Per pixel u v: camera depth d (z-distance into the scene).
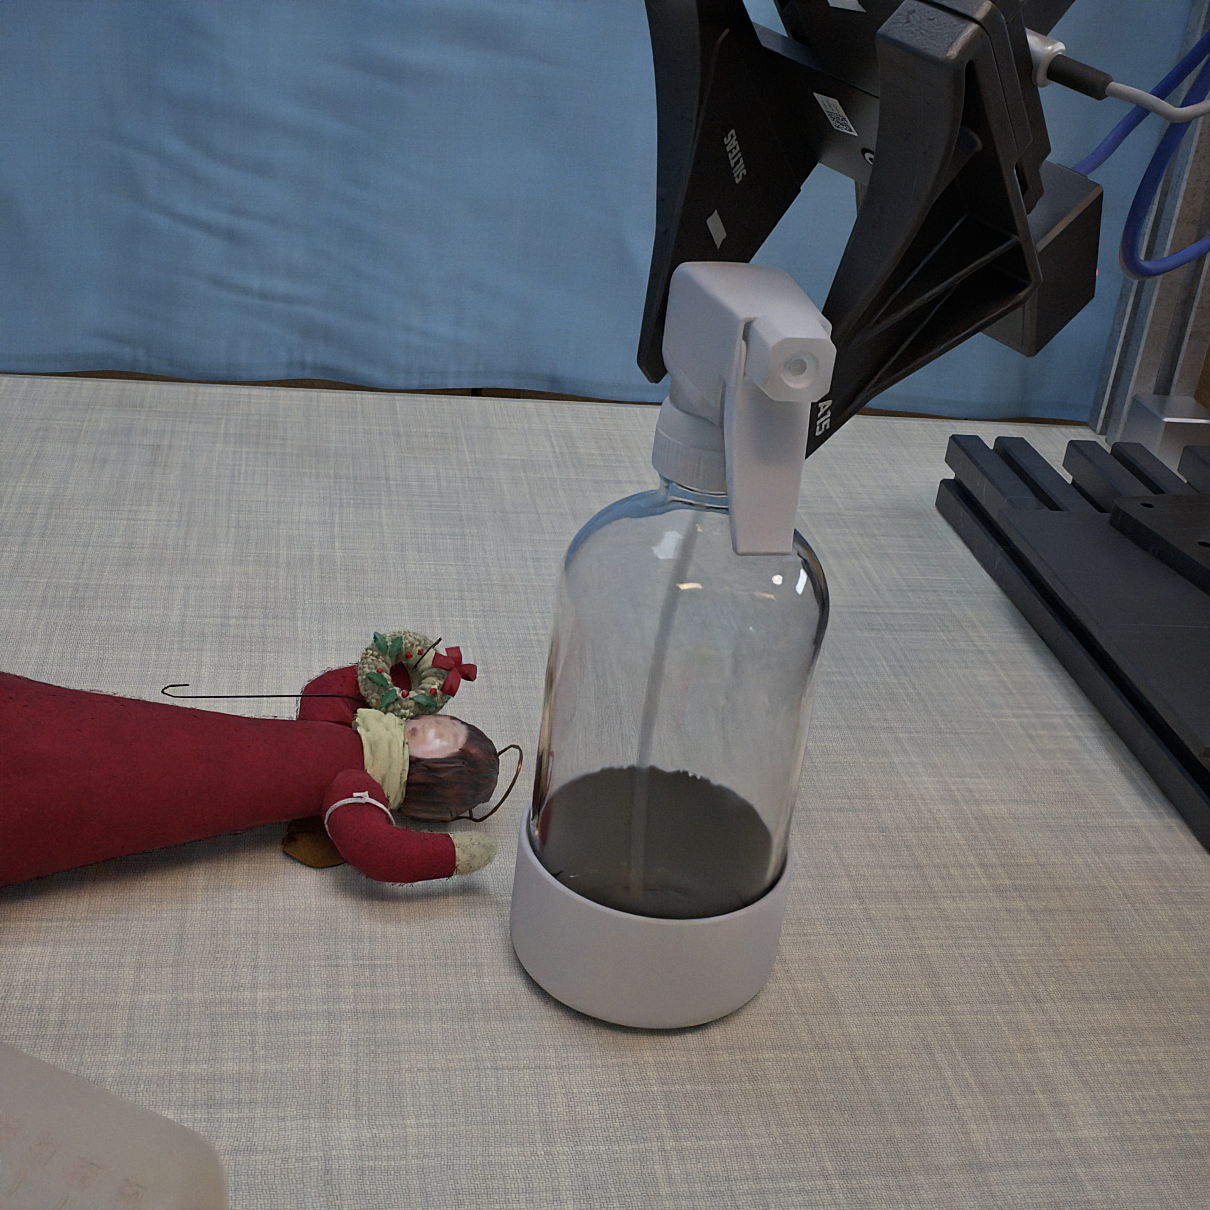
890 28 0.365
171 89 0.853
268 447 0.845
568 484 0.843
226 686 0.635
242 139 0.867
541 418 0.922
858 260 0.407
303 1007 0.481
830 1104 0.468
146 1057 0.457
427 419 0.902
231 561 0.728
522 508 0.811
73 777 0.494
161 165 0.870
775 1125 0.459
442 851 0.520
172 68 0.848
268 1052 0.464
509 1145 0.442
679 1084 0.469
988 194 0.412
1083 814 0.617
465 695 0.647
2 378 0.891
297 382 1.790
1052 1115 0.474
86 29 0.838
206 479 0.802
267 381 1.786
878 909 0.552
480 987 0.497
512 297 0.935
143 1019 0.470
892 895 0.560
